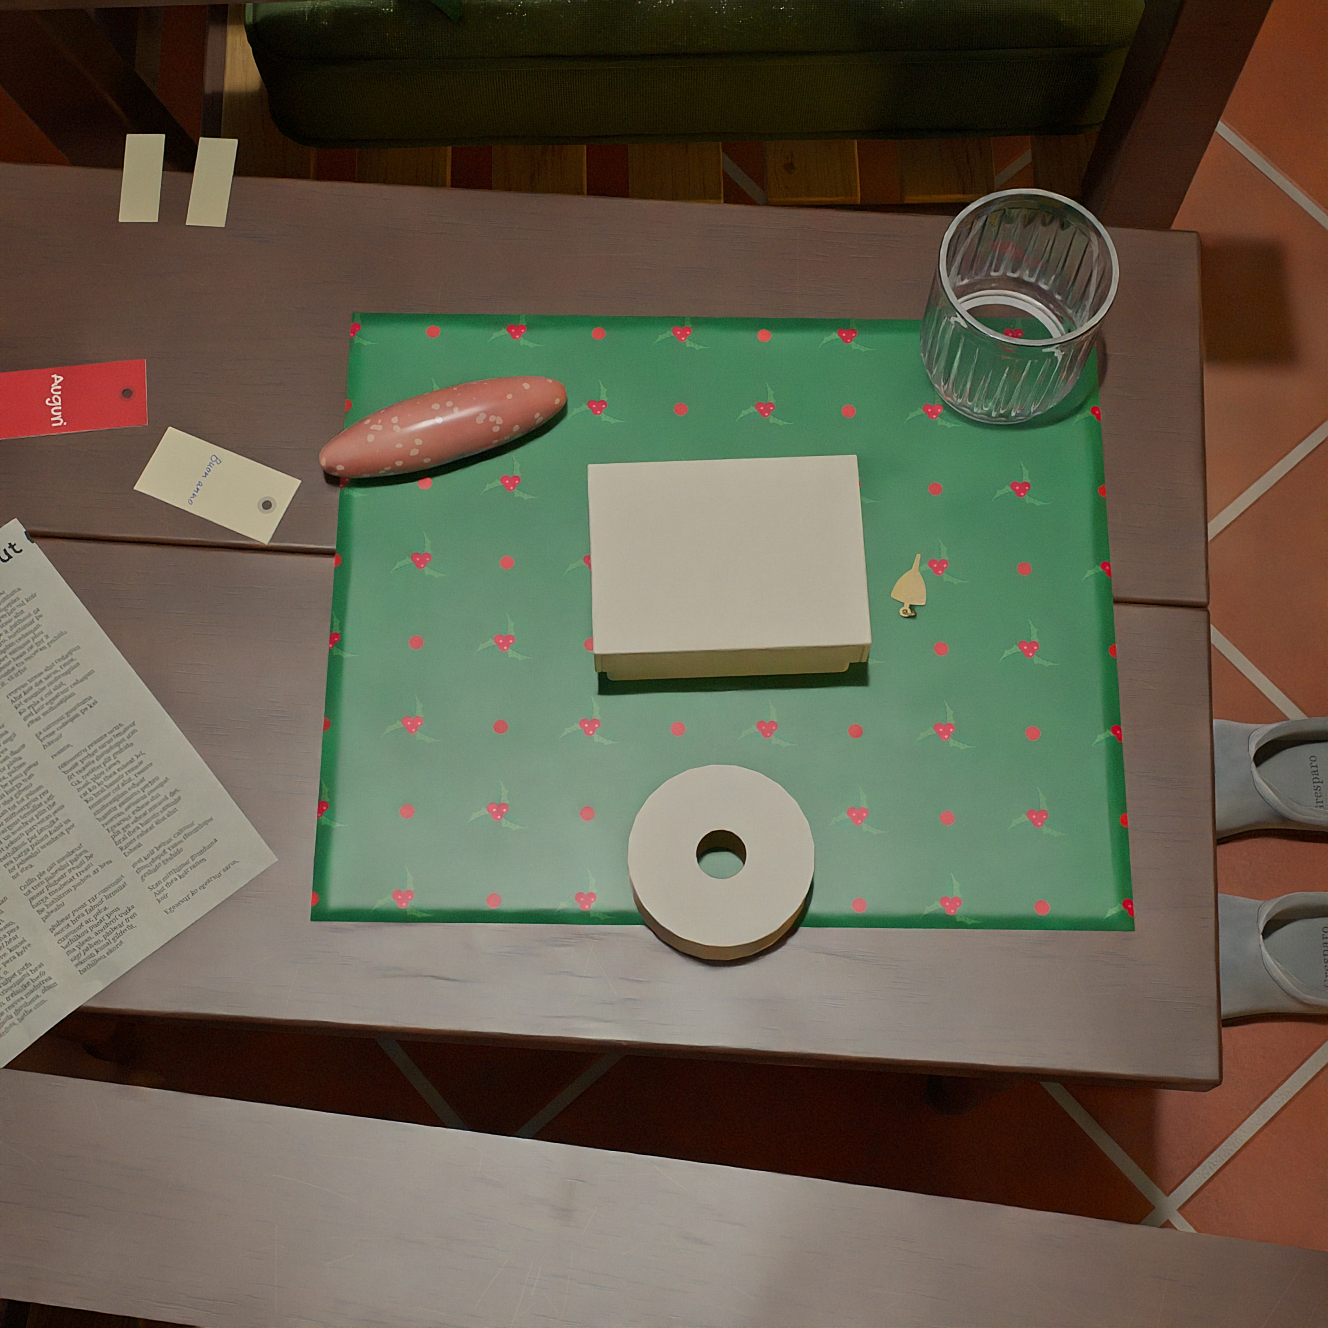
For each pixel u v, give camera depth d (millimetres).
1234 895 1405
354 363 1003
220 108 1266
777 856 890
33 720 941
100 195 1034
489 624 958
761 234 1028
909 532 974
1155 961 906
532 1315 744
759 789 900
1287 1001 1332
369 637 955
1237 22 1031
